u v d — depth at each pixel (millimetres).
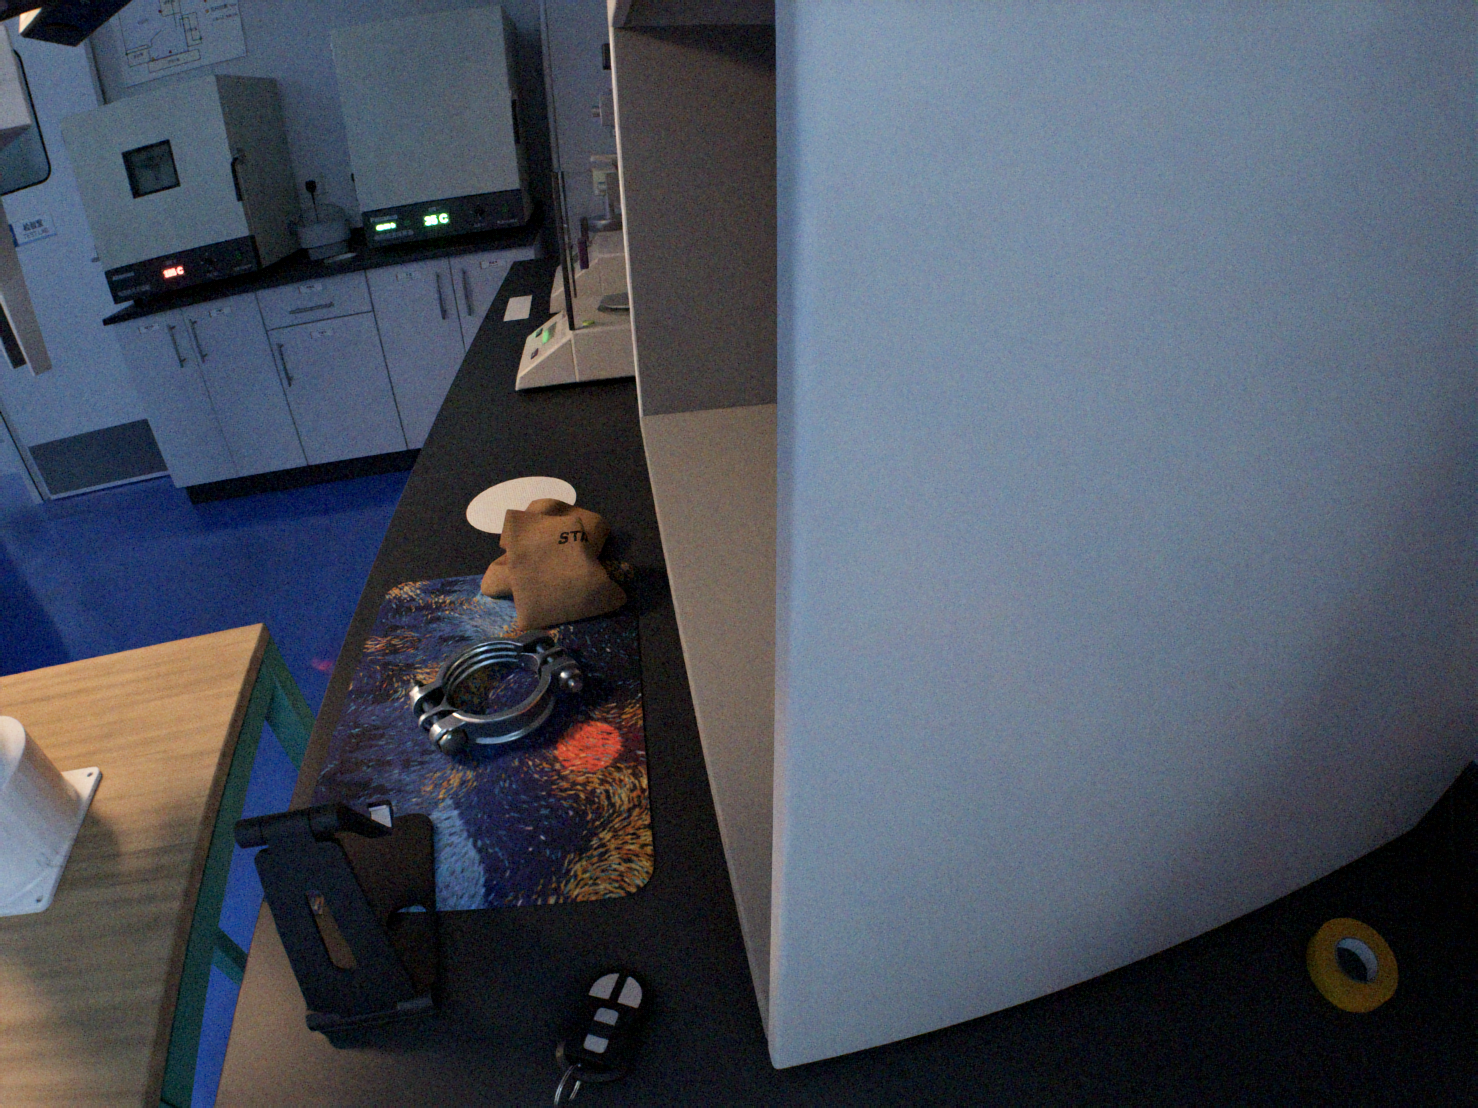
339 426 2439
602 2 2094
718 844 380
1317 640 164
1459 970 262
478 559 617
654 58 582
